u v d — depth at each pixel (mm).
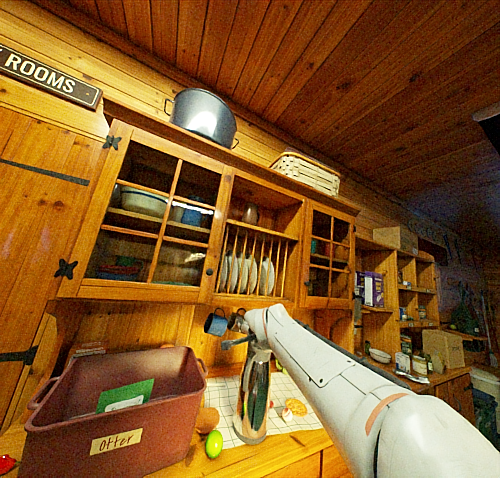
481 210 2249
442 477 80
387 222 2076
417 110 1127
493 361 2946
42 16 827
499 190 1801
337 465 652
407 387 139
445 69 902
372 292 1383
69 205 770
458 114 1114
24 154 726
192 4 803
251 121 1306
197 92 773
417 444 90
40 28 819
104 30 925
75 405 570
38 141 751
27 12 804
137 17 875
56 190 757
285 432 623
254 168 871
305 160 1064
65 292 505
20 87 744
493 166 1496
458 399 1302
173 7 822
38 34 811
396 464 90
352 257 1141
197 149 760
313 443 600
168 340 881
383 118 1213
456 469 80
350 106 1164
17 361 648
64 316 585
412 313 1595
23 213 703
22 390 646
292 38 869
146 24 897
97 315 770
